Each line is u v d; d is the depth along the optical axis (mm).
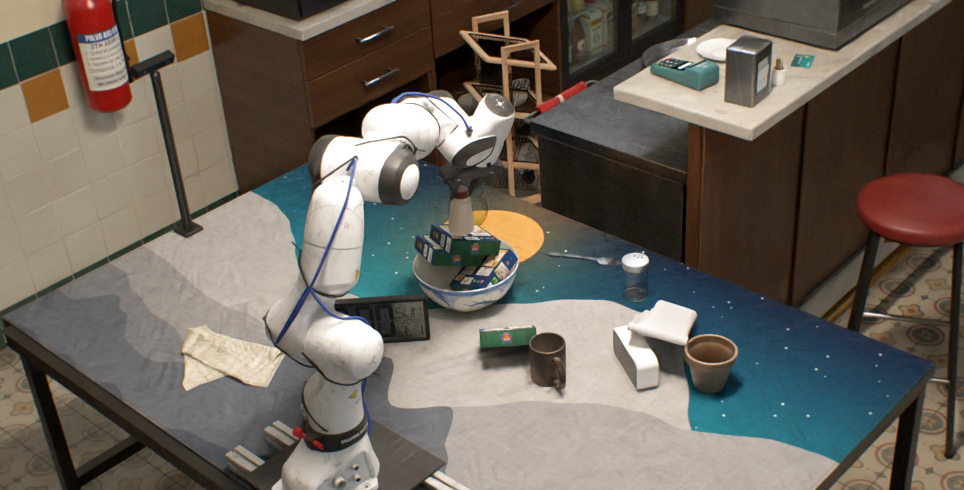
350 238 2317
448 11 4810
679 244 3513
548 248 3347
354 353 2322
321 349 2349
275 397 2882
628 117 3681
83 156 4442
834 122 3879
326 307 2410
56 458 3458
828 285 4212
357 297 3207
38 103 4244
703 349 2823
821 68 3413
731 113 3219
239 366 2976
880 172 4280
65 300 3280
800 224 3902
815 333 2959
